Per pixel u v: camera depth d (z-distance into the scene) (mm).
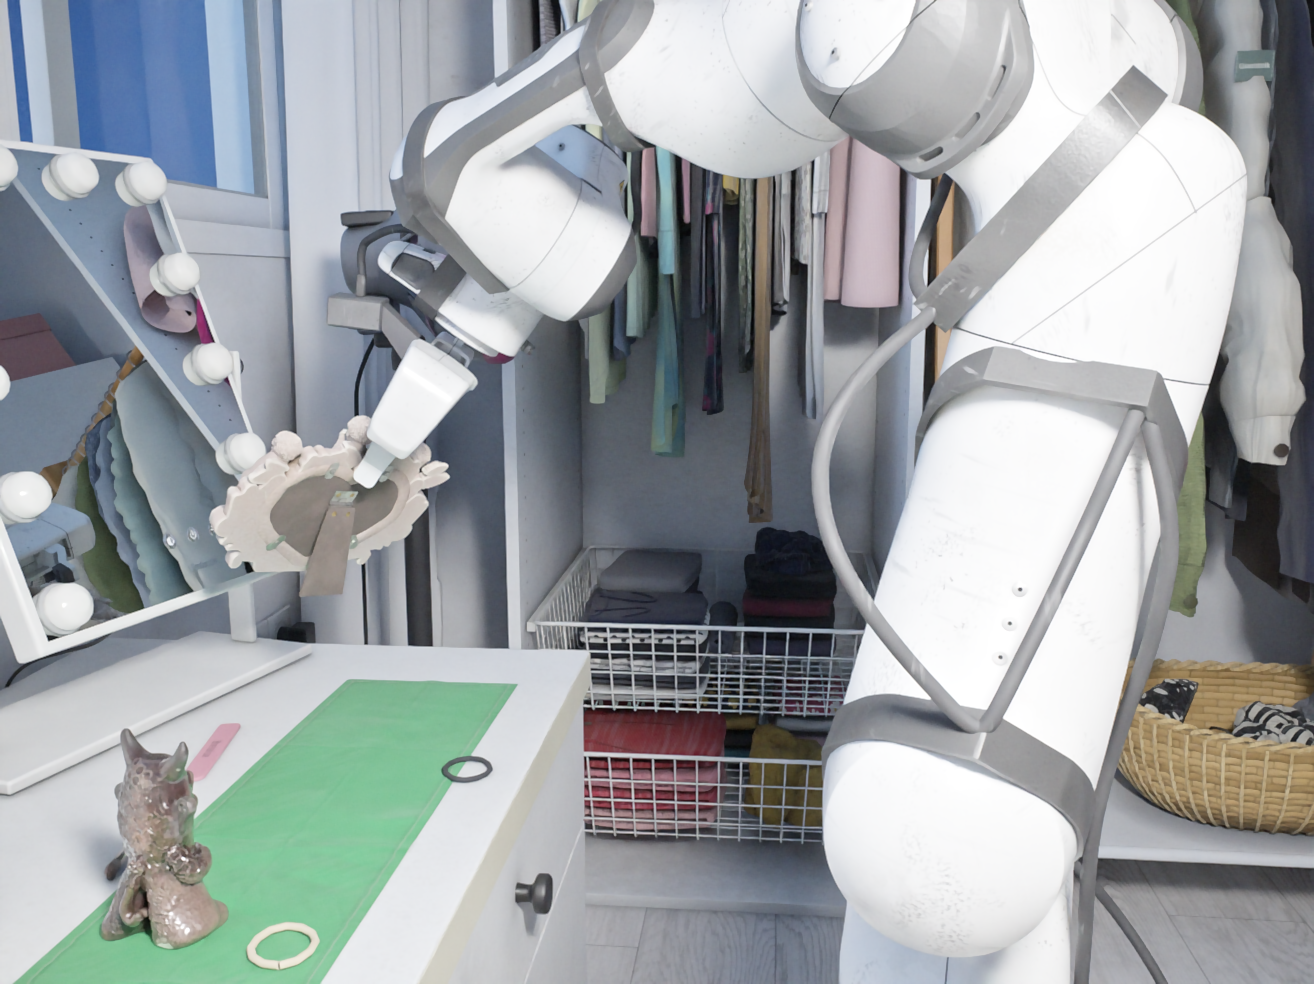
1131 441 461
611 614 1812
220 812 873
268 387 1792
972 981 557
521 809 926
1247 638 2243
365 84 1865
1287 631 2234
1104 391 468
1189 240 470
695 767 1830
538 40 1798
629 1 693
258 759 971
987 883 452
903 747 470
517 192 810
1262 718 1688
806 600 2000
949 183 620
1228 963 1647
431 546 2241
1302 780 1578
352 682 1155
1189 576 1386
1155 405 463
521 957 967
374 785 918
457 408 2320
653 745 1836
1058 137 488
